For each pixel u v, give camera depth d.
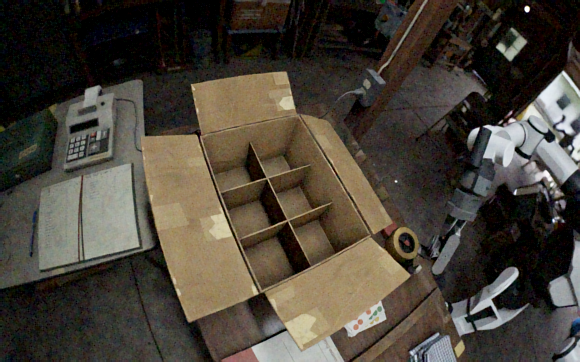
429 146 2.362
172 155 0.449
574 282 0.313
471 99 1.890
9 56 0.738
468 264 1.725
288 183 0.702
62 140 0.584
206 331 0.487
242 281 0.389
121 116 0.708
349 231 0.589
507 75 4.324
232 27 1.773
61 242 0.439
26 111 1.207
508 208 2.311
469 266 1.718
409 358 0.564
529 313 1.638
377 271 0.439
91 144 0.581
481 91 4.444
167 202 0.390
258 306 0.557
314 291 0.405
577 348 0.218
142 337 0.910
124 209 0.558
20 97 1.080
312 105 0.989
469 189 0.484
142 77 1.767
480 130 0.434
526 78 1.657
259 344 0.488
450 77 3.949
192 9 1.945
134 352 0.849
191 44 1.943
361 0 1.982
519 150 0.521
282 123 0.642
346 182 0.577
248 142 0.644
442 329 0.636
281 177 0.639
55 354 0.620
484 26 3.773
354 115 0.964
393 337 0.575
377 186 0.863
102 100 0.629
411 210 1.829
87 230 0.490
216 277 0.367
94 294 0.917
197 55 2.045
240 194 0.609
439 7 0.480
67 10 0.829
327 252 0.679
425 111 2.740
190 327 1.028
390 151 2.107
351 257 0.469
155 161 0.418
